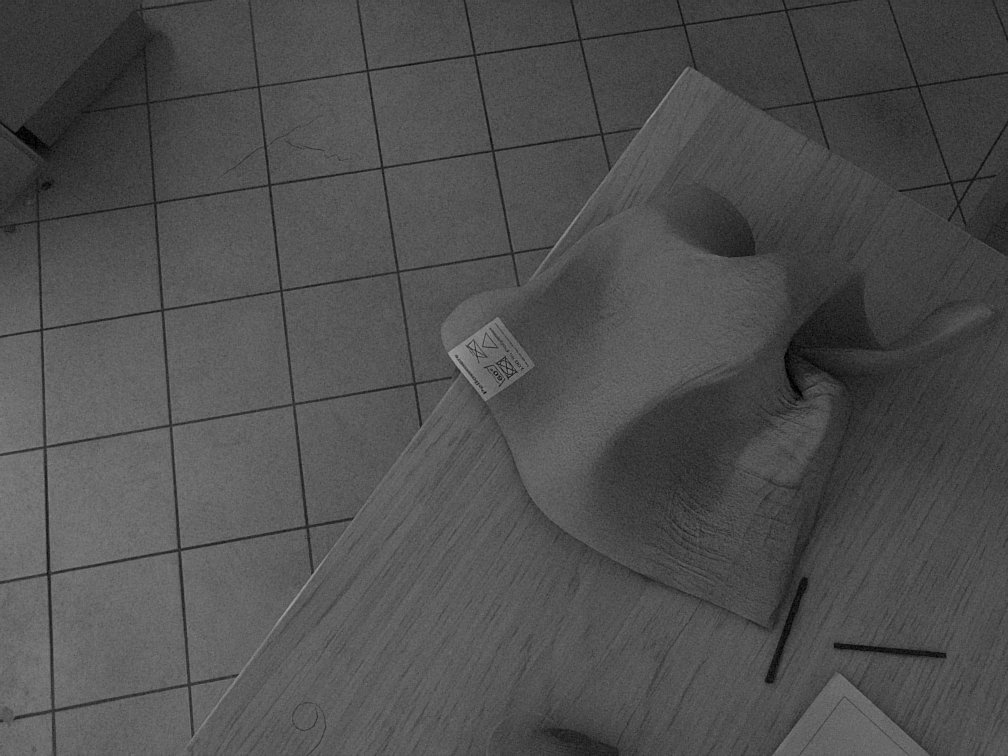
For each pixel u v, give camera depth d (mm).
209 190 1241
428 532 336
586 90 1296
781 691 323
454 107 1284
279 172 1251
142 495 1123
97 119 1268
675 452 337
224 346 1179
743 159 382
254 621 1084
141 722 1050
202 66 1295
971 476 346
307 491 1128
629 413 314
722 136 385
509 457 344
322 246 1221
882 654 327
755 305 294
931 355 321
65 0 1112
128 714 1052
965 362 359
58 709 1053
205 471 1133
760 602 328
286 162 1255
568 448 323
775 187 379
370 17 1324
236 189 1243
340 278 1208
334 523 1119
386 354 1180
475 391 351
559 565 333
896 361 319
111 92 1281
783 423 328
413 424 1154
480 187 1250
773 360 297
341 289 1204
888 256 371
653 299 327
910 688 324
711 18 1335
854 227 374
